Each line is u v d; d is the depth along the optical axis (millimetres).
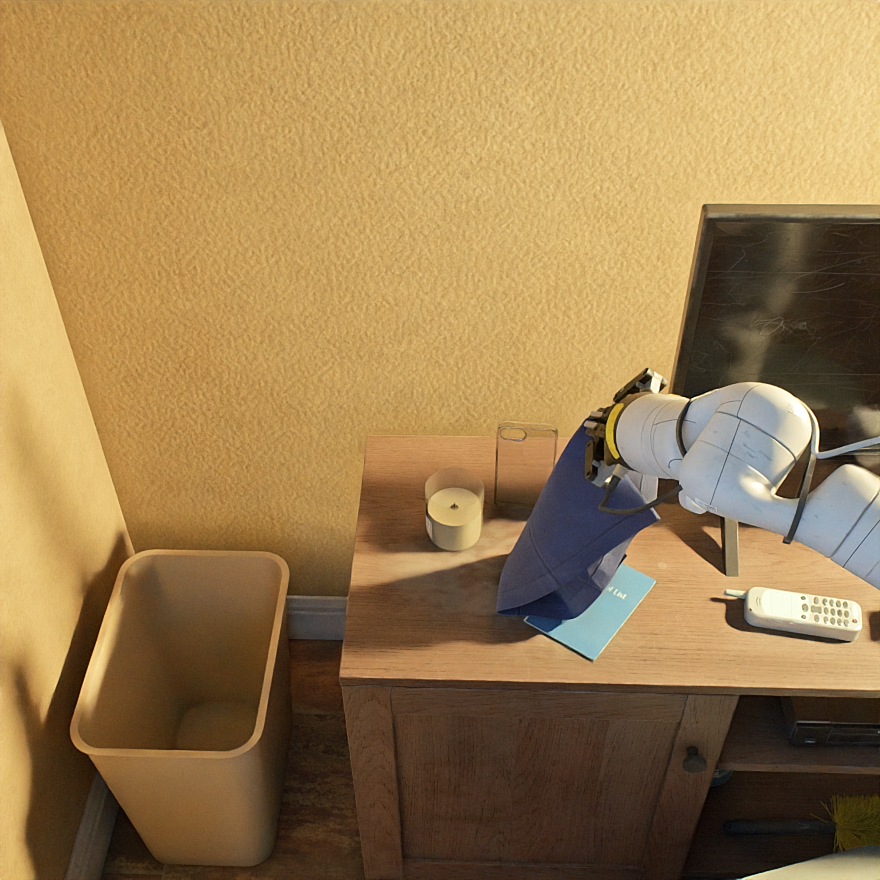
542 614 1336
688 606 1349
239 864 1711
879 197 1369
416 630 1330
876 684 1263
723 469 797
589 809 1491
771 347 1227
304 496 1791
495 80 1283
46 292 1498
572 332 1535
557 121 1316
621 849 1567
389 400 1638
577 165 1355
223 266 1482
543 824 1525
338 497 1789
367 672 1287
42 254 1480
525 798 1477
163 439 1714
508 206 1399
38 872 1502
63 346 1563
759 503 788
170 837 1645
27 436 1441
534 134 1329
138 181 1396
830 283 1165
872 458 1339
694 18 1223
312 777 1832
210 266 1483
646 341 1541
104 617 1605
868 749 1431
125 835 1763
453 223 1420
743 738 1446
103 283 1510
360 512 1474
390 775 1436
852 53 1243
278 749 1714
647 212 1397
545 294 1492
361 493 1499
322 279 1490
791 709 1427
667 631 1322
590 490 1187
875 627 1321
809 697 1432
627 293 1485
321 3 1229
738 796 1719
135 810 1580
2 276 1357
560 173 1364
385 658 1301
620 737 1363
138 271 1493
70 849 1623
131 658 1682
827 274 1157
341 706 1931
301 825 1770
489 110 1309
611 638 1315
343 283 1493
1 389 1359
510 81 1283
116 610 1625
